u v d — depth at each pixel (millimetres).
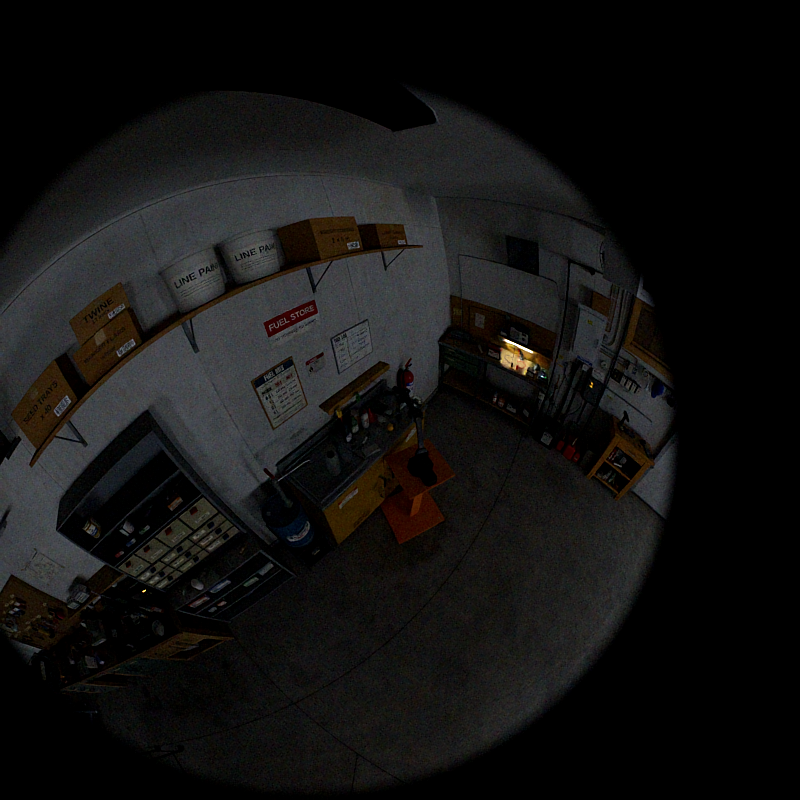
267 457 1867
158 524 1180
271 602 2007
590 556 950
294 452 1985
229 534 1555
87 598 922
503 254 1533
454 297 2612
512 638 954
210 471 1582
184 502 1259
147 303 871
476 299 2353
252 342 1383
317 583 2080
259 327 1363
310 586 2071
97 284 618
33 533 652
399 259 1781
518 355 2106
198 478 1407
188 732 660
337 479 1801
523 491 1984
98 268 574
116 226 501
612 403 1063
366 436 2009
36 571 641
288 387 1698
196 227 793
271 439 1816
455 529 2058
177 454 1235
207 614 1609
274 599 2028
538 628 856
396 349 2329
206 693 1163
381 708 920
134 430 1013
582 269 717
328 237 975
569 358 1542
